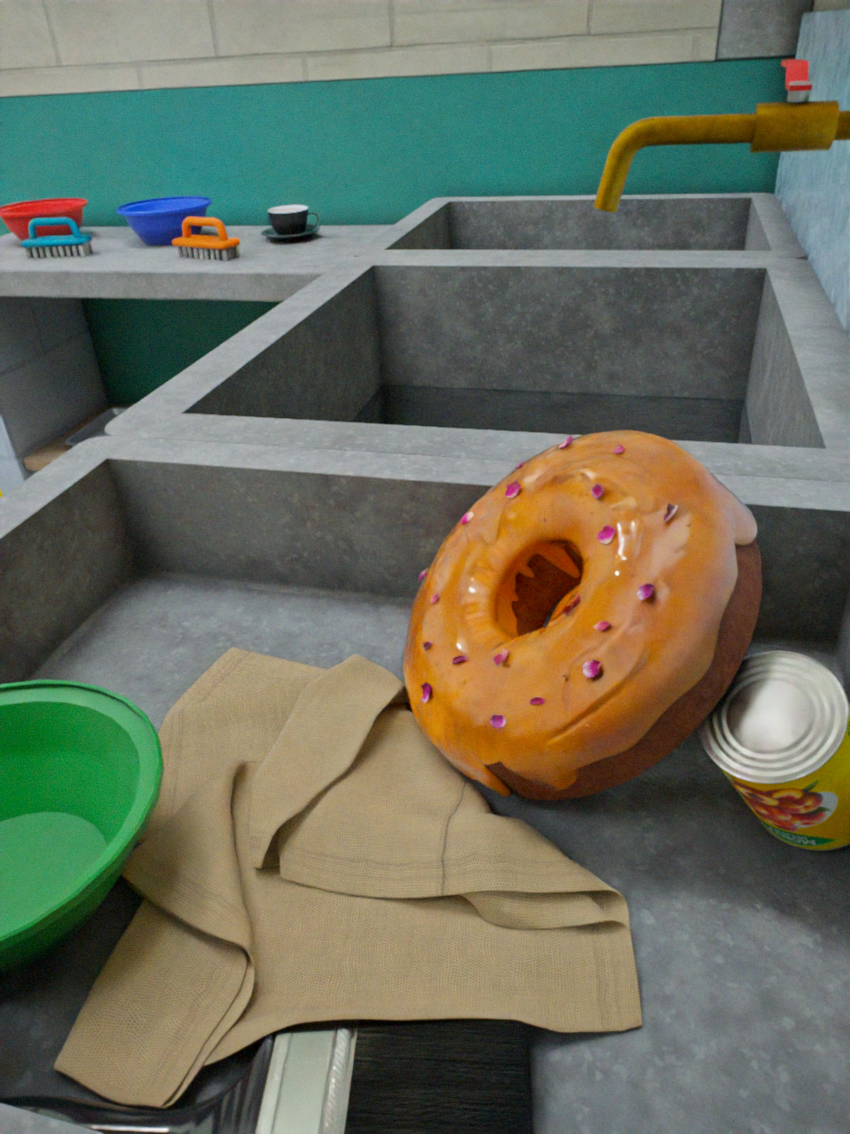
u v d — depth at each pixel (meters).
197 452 0.737
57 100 1.980
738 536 0.469
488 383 1.377
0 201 2.155
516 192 1.828
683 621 0.436
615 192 0.729
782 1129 0.372
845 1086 0.386
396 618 0.716
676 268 1.213
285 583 0.762
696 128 0.688
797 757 0.424
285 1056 0.389
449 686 0.520
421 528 0.693
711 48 1.606
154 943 0.458
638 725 0.443
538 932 0.457
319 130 1.865
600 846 0.506
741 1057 0.399
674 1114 0.380
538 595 0.586
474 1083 0.376
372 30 1.736
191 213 1.827
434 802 0.530
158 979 0.442
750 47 1.589
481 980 0.436
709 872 0.486
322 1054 0.389
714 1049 0.403
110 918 0.481
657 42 1.623
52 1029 0.428
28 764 0.549
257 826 0.505
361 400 1.331
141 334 2.253
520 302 1.295
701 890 0.477
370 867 0.490
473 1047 0.390
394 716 0.581
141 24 1.845
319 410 1.165
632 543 0.471
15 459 2.059
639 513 0.479
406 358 1.391
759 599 0.471
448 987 0.433
